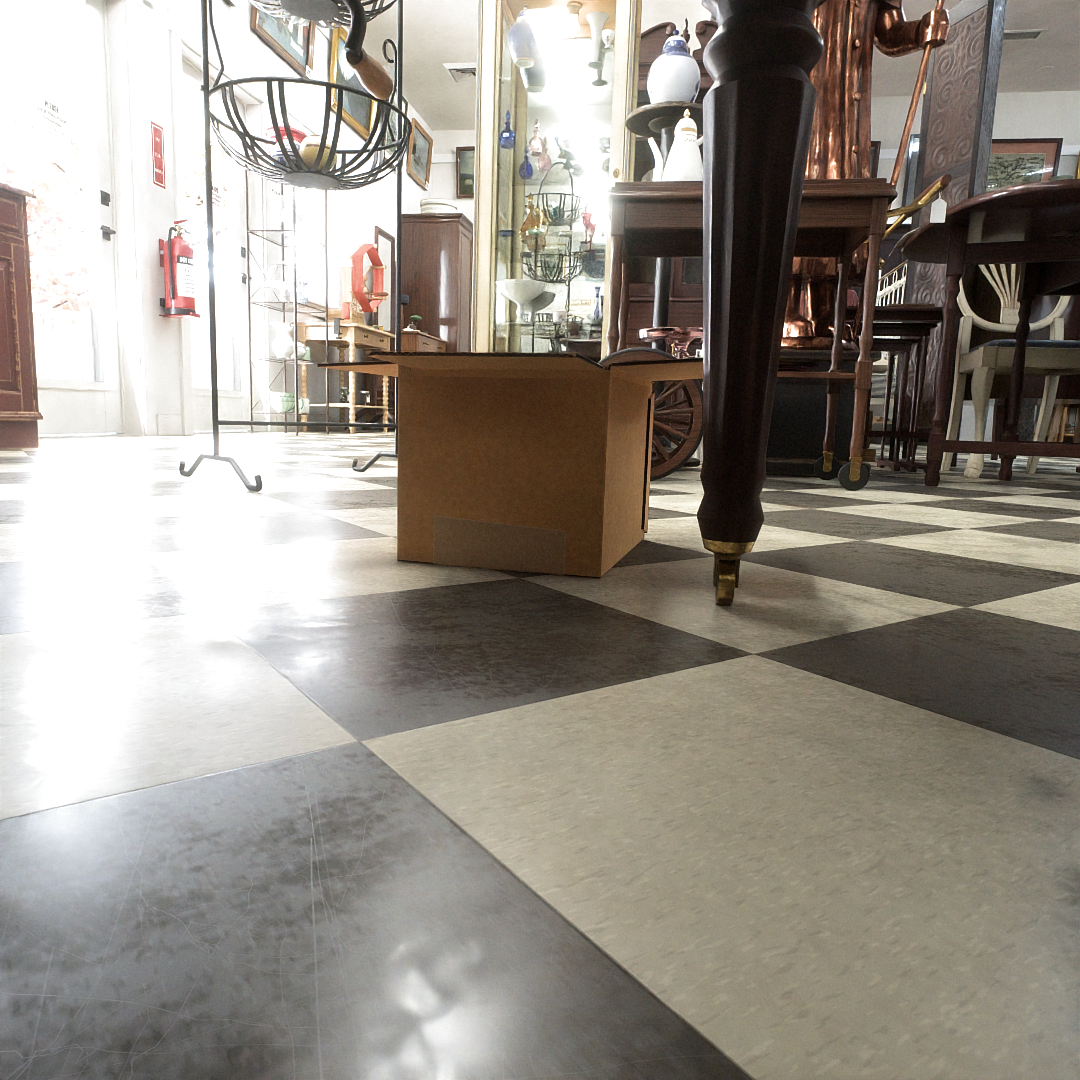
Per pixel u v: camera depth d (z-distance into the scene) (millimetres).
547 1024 221
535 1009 227
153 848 302
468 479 861
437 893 280
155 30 4009
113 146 3887
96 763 372
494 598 731
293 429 5685
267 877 286
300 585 759
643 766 388
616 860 304
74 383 3733
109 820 322
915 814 348
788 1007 230
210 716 432
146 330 4045
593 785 366
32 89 3429
